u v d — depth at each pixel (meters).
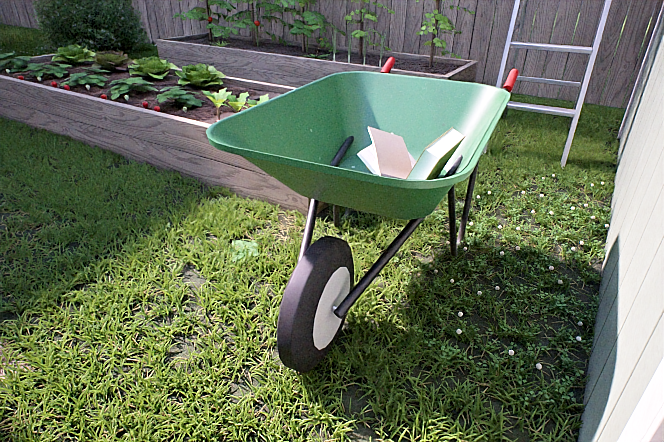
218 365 1.128
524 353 1.137
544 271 1.474
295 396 1.033
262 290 1.408
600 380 0.930
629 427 0.553
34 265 1.458
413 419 0.983
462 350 1.155
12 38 5.470
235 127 1.087
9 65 2.962
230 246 1.626
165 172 2.134
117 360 1.128
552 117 3.035
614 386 0.786
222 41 4.024
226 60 3.753
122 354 1.138
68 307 1.323
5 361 1.131
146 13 5.357
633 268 0.962
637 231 1.060
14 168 2.120
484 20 3.467
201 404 1.025
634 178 1.433
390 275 1.487
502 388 1.070
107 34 4.474
